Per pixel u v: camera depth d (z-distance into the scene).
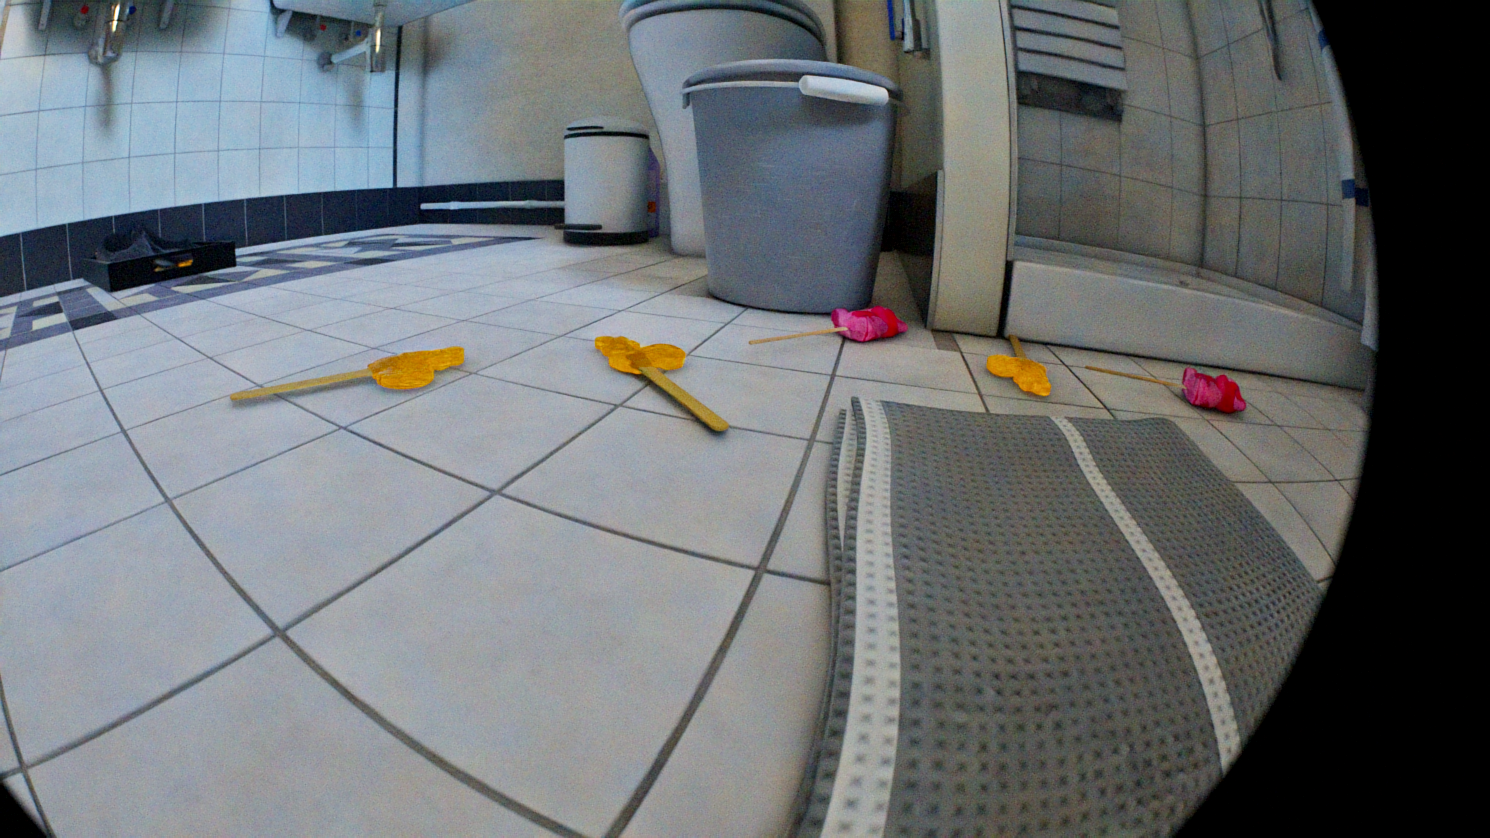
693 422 0.269
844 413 0.262
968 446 0.206
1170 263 0.830
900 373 0.333
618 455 0.235
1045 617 0.098
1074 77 0.868
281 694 0.090
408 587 0.141
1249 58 0.400
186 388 0.279
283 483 0.190
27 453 0.154
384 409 0.277
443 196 1.944
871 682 0.092
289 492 0.184
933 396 0.289
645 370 0.329
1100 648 0.078
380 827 0.061
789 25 0.751
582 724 0.097
